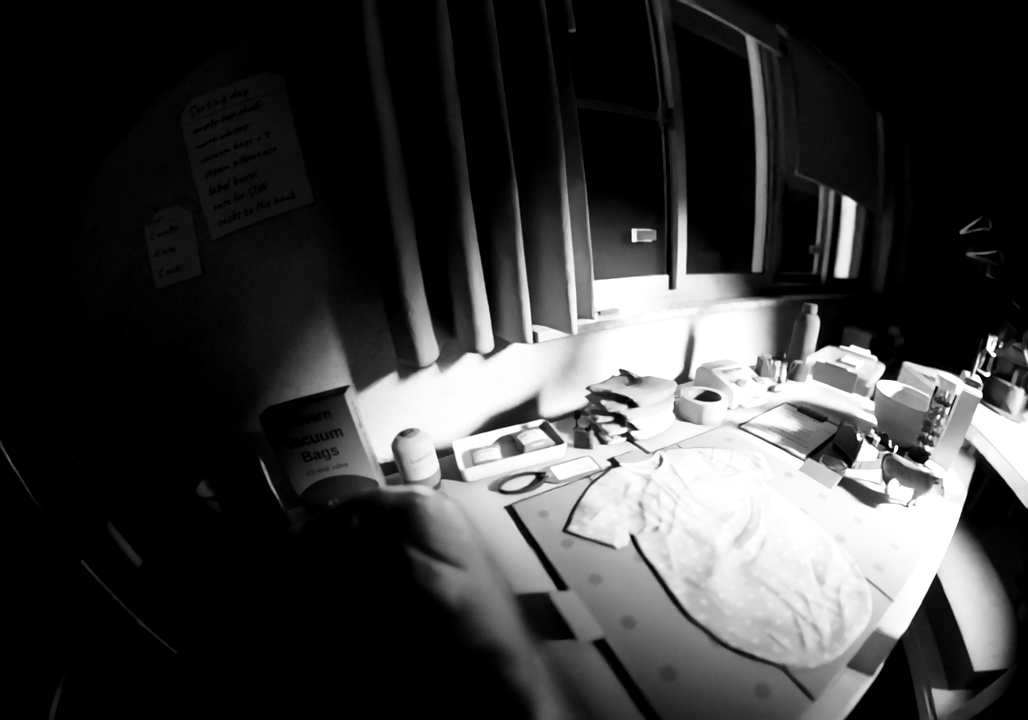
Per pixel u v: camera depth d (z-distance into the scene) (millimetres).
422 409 823
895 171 916
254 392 638
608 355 958
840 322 1428
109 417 499
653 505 496
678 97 669
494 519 536
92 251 339
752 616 332
